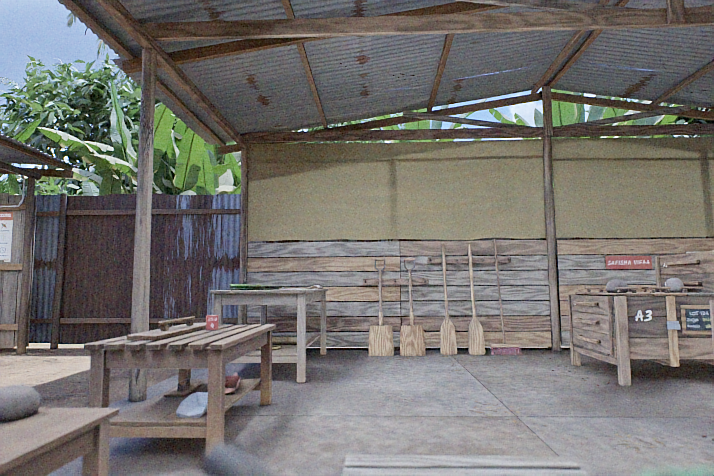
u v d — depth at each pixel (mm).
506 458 1739
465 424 2634
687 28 4442
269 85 4797
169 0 3324
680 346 3702
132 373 3229
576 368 4381
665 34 4598
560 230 5727
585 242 5691
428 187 5838
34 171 6156
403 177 5862
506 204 5785
